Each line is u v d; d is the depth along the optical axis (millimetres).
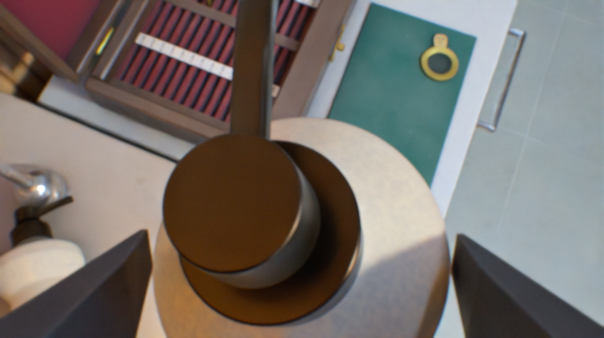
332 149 114
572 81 1417
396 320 103
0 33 504
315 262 83
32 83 579
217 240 64
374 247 101
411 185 114
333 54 498
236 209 65
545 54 1439
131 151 480
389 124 512
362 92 521
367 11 551
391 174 113
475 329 100
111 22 485
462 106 522
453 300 1246
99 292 88
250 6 79
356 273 92
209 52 515
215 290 83
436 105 519
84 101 514
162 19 511
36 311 80
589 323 79
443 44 536
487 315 95
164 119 465
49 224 437
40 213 440
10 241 422
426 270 107
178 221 66
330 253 83
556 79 1418
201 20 520
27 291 381
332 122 124
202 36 510
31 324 77
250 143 68
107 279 90
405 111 516
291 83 478
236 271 63
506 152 1355
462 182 1330
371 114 514
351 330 99
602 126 1382
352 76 526
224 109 487
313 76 481
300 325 96
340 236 83
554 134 1372
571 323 79
